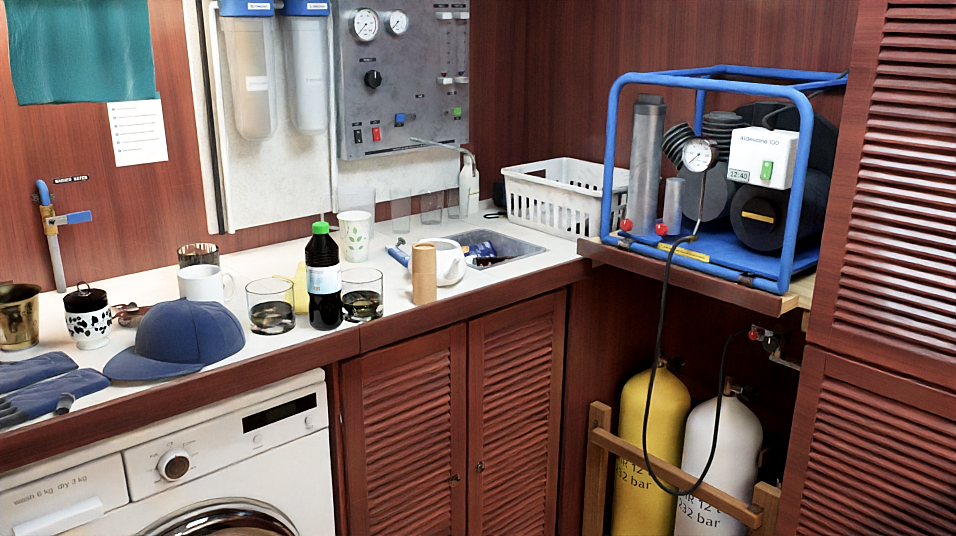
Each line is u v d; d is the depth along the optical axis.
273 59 1.812
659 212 2.106
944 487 1.343
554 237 2.022
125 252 1.714
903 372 1.351
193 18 1.668
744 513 1.663
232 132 1.791
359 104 1.929
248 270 1.761
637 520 2.025
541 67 2.320
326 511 1.562
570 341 1.930
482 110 2.302
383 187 2.114
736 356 2.018
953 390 1.309
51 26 1.341
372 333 1.448
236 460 1.386
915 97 1.248
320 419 1.488
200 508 1.353
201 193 1.795
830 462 1.494
